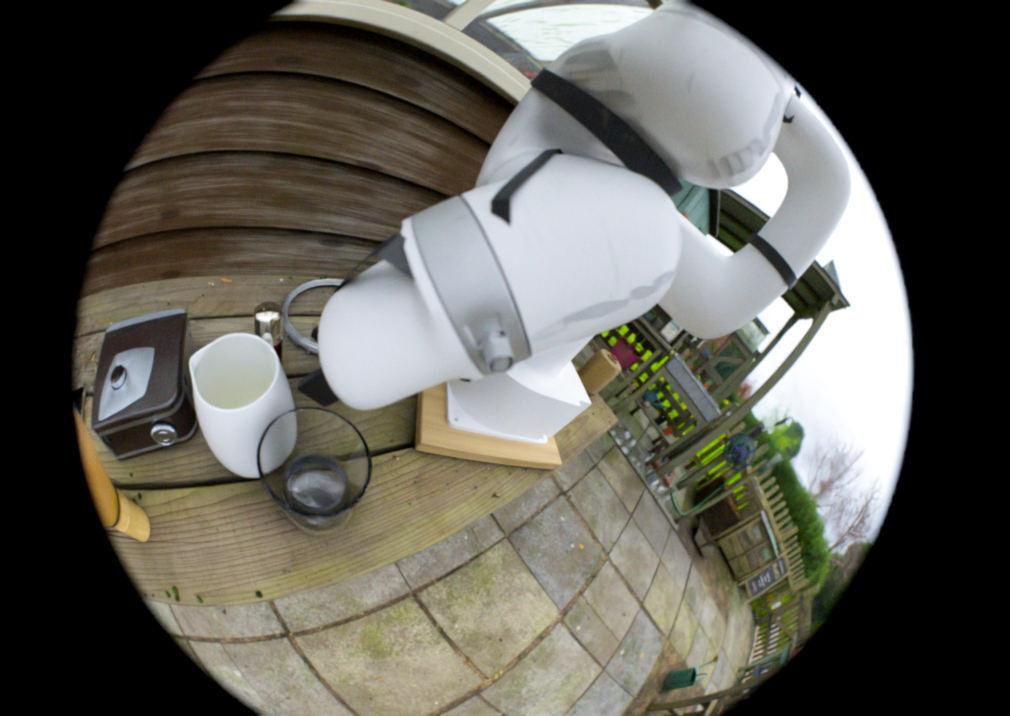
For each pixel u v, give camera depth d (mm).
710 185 59
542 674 497
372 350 82
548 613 757
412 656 436
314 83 116
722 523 1690
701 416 1701
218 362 106
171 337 88
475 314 77
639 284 79
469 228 71
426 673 395
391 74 158
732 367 12429
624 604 902
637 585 1034
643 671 515
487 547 908
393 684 312
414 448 232
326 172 241
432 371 88
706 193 402
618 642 691
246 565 80
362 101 179
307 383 97
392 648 433
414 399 274
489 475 256
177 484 74
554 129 92
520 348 90
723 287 137
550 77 65
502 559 890
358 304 85
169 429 74
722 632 763
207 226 167
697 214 468
